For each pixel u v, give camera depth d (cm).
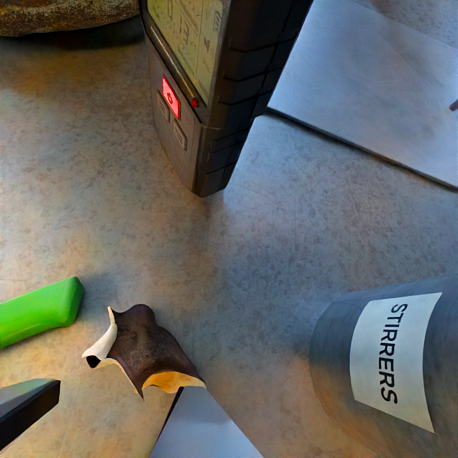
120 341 12.9
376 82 21.4
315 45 21.4
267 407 13.8
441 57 23.8
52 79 16.9
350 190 18.5
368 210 18.3
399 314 9.7
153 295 14.3
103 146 16.2
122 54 18.3
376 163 19.6
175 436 5.9
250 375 14.0
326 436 13.9
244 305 15.0
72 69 17.3
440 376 7.5
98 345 12.3
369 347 10.3
